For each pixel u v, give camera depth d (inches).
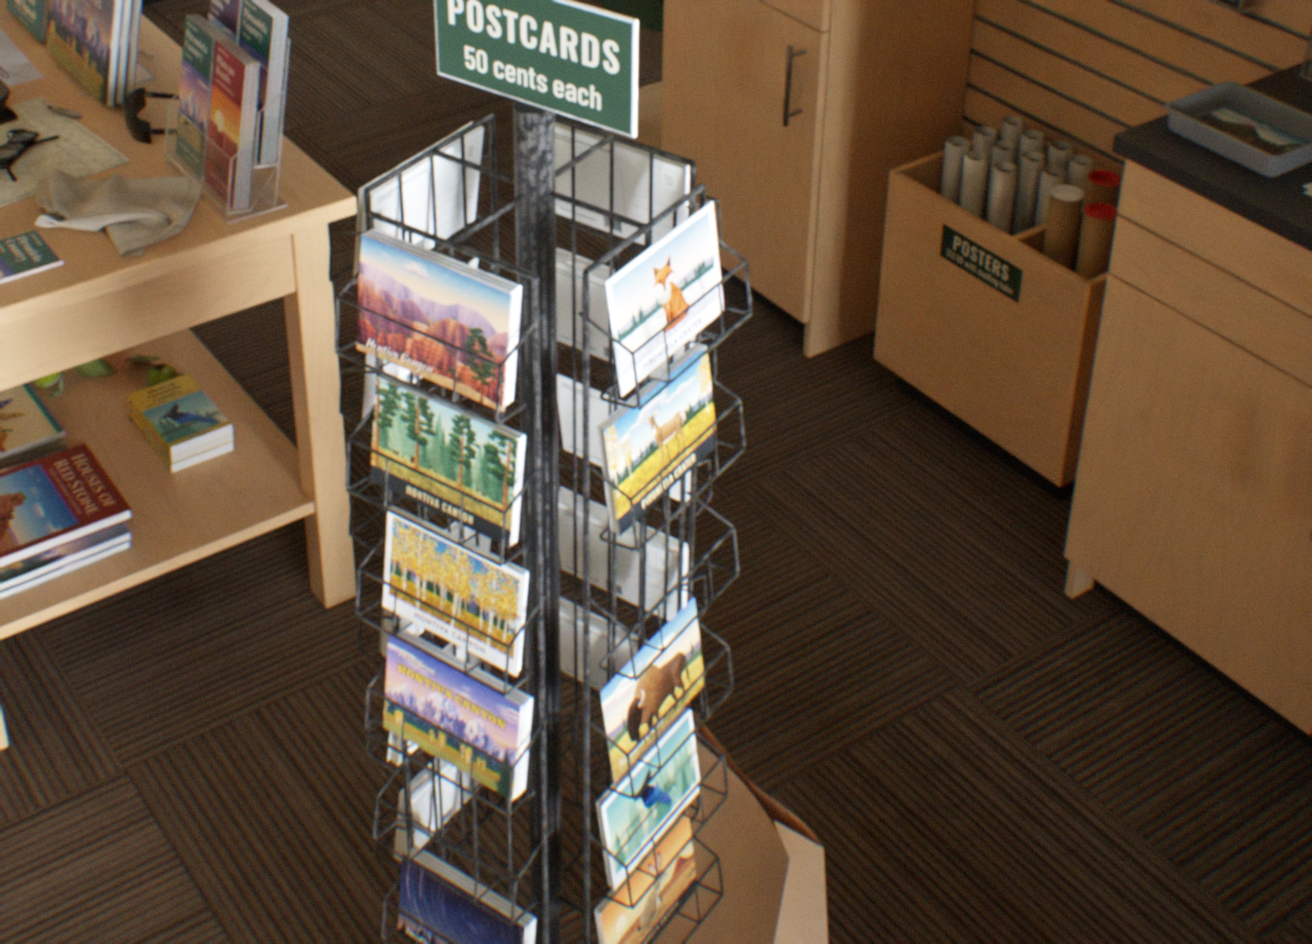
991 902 105.27
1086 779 113.13
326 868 107.63
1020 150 141.21
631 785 65.47
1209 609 115.39
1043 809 111.12
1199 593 115.74
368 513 135.56
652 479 60.40
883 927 103.84
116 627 125.27
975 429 141.96
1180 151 108.44
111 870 107.59
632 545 72.65
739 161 151.78
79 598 115.19
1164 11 131.12
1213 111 112.56
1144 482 117.10
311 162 116.19
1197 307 109.41
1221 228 106.25
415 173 63.49
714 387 149.05
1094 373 118.17
